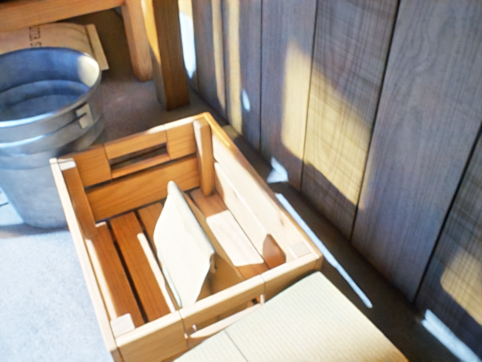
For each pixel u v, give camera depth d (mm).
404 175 604
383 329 660
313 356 475
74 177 695
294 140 820
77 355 641
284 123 829
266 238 684
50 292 719
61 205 785
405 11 511
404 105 561
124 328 482
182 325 499
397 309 684
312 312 513
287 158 866
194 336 534
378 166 644
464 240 553
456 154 519
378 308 685
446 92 501
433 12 480
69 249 783
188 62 1133
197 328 573
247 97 921
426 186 577
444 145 529
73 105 679
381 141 620
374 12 551
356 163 685
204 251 514
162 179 806
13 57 812
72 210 612
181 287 564
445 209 562
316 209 841
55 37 1229
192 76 1143
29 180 730
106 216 797
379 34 556
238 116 990
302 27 684
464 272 572
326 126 719
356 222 740
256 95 885
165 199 868
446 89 500
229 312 601
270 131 887
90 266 542
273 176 910
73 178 695
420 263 639
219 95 1039
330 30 631
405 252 659
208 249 504
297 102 767
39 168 714
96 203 770
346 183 726
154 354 507
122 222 810
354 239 763
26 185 738
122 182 771
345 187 732
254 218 705
